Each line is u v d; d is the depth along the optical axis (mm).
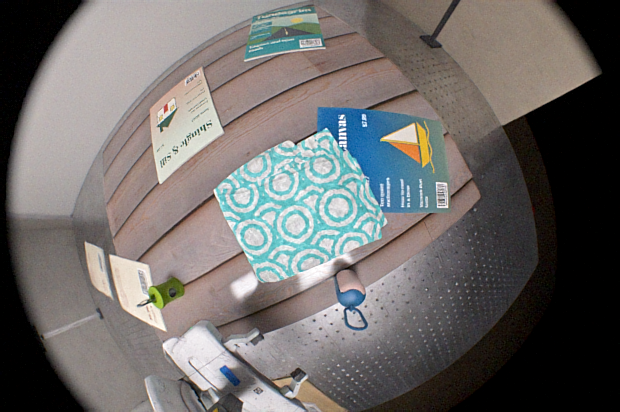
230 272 304
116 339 284
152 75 310
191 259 305
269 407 118
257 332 173
